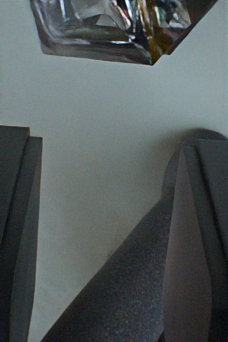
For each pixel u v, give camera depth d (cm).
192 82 32.7
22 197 8.9
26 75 38.2
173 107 34.2
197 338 8.3
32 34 36.2
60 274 48.4
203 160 10.1
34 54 37.0
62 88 37.4
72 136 39.3
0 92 40.2
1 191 8.8
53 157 41.2
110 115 36.7
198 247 8.7
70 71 36.3
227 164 10.1
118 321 26.5
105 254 44.3
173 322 10.4
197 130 34.2
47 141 40.6
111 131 37.4
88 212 42.6
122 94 35.4
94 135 38.3
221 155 10.3
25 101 39.6
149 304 27.6
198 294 8.4
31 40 36.5
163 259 29.1
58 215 44.4
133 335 26.6
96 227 43.1
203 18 30.3
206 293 7.9
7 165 9.4
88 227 43.5
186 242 9.7
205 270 8.1
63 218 44.3
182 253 10.0
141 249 29.2
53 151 40.9
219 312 7.6
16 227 8.3
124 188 39.6
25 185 9.2
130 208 40.4
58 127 39.4
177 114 34.3
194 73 32.3
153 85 34.0
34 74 37.9
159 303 28.0
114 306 26.9
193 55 31.7
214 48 30.9
